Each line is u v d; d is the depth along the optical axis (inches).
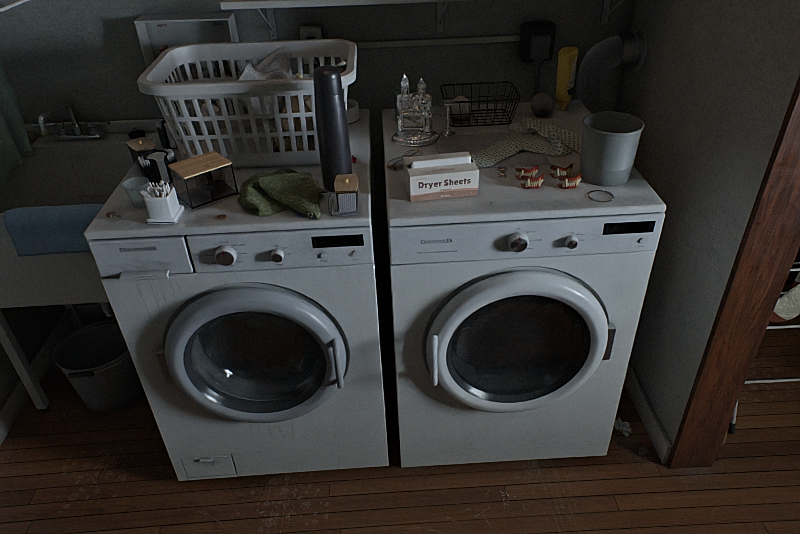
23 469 83.45
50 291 77.49
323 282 62.76
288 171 65.09
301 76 71.42
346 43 71.81
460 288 64.11
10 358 85.11
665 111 75.95
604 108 92.00
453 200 61.27
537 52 82.95
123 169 88.24
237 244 59.41
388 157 69.96
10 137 79.61
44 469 83.31
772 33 55.16
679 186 73.28
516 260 62.07
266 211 59.65
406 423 75.11
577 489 78.30
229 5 70.07
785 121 53.89
